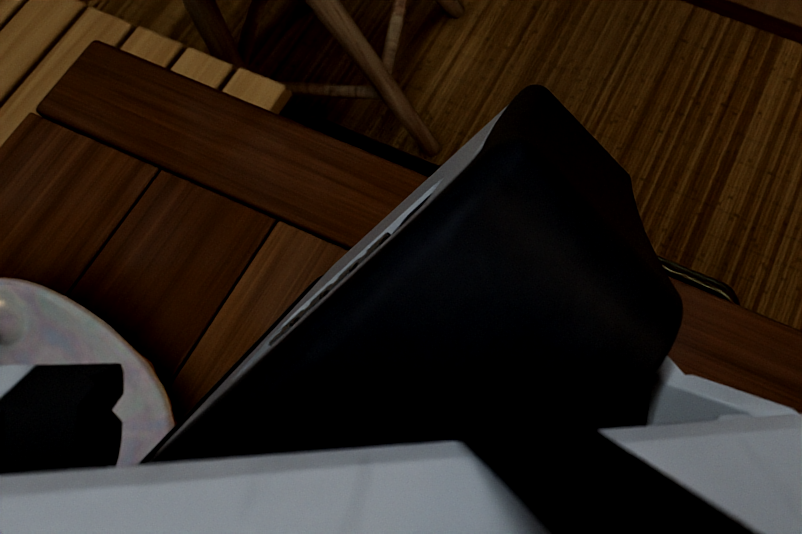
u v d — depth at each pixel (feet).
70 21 2.631
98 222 1.334
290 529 0.203
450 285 0.323
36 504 0.201
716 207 3.899
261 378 0.320
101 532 0.193
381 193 1.370
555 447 0.248
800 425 0.299
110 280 1.295
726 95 4.160
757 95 4.170
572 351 0.337
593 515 0.194
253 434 0.319
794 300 3.715
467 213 0.323
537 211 0.340
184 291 1.291
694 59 4.246
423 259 0.319
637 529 0.186
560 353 0.336
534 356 0.334
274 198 1.361
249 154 1.393
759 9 4.393
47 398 0.313
